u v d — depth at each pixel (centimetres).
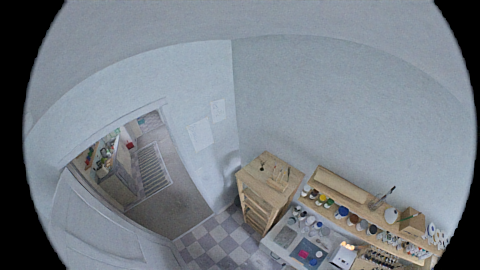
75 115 26.2
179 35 40.4
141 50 42.3
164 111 77.2
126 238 53.6
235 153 158.8
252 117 115.3
